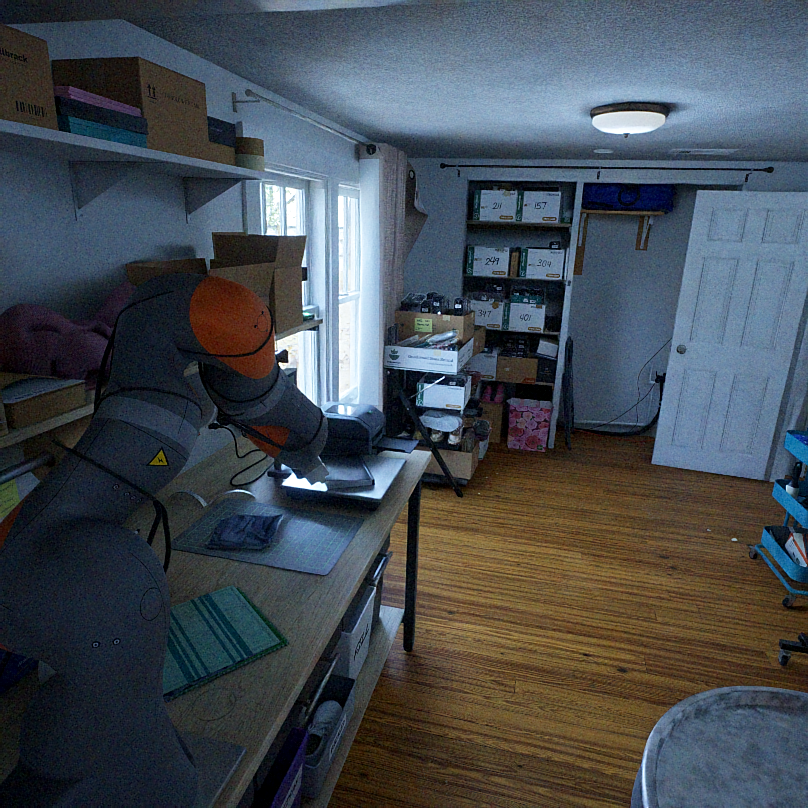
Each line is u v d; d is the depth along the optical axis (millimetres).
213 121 1611
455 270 4530
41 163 1327
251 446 2197
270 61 1870
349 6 981
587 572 3031
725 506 3829
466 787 1843
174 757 818
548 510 3688
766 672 2377
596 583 2938
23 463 1133
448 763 1923
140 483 777
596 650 2467
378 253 3377
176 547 1502
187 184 1839
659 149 3490
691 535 3443
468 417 4127
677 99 2192
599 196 4325
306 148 2620
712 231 3913
